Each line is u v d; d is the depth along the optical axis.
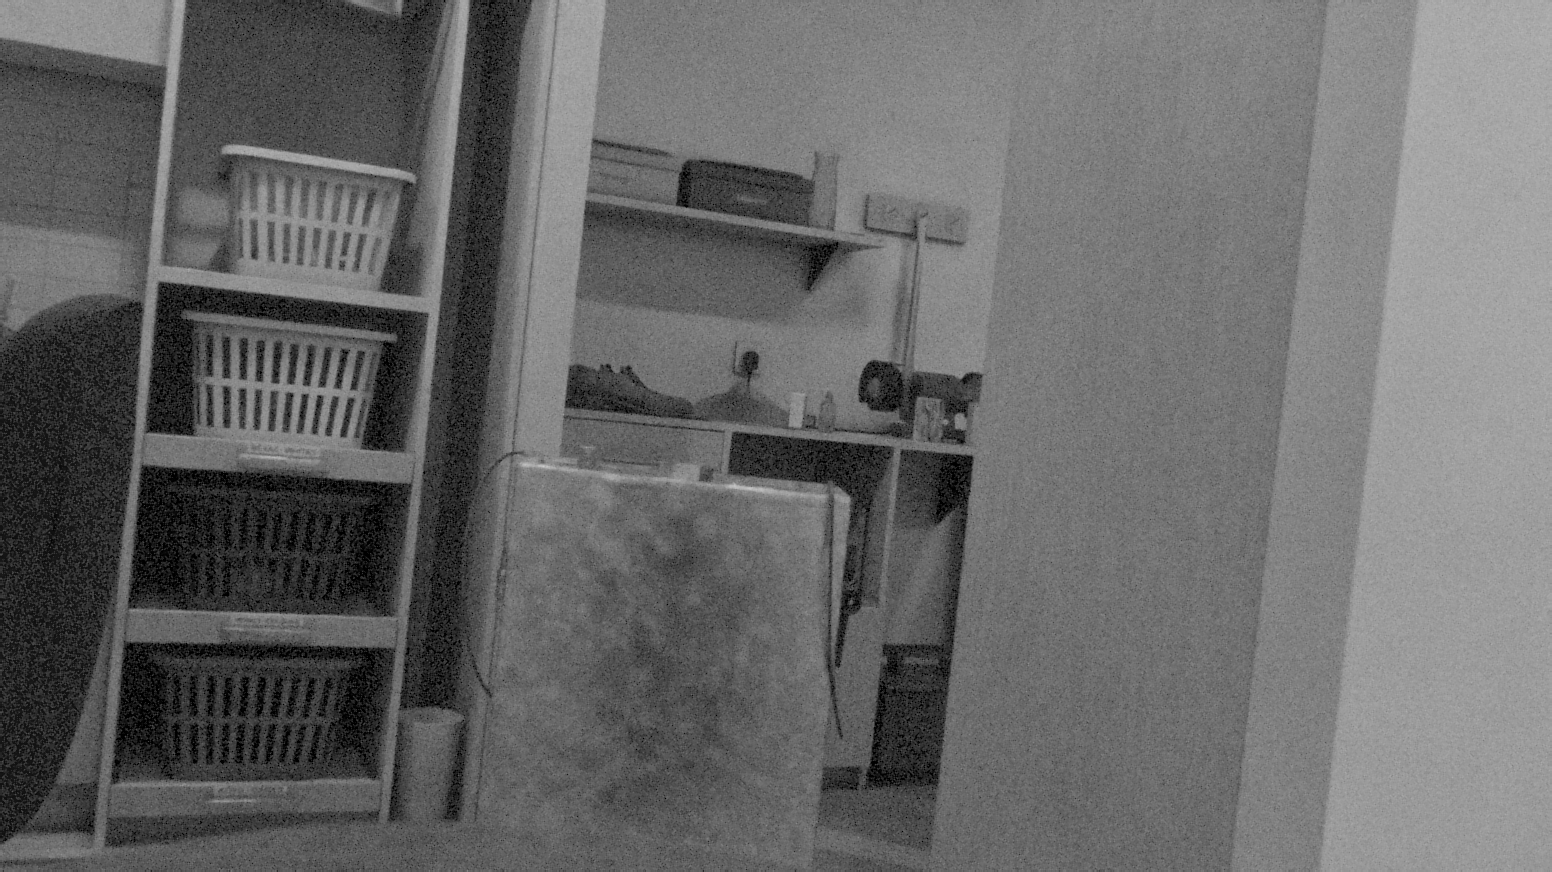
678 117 3.562
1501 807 1.209
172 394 3.121
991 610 1.610
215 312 3.146
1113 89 1.482
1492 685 1.195
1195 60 1.364
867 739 3.411
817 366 3.760
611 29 3.479
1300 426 1.191
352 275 2.675
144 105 3.064
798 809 1.844
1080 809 1.426
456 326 3.361
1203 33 1.356
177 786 2.560
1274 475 1.214
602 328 3.516
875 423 3.840
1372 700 1.141
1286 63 1.248
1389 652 1.145
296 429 2.679
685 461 3.200
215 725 2.647
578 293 3.486
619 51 3.490
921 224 3.812
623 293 3.532
